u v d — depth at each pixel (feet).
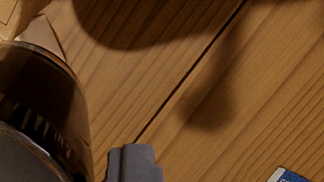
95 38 1.018
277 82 1.019
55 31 1.020
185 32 0.993
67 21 1.008
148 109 1.076
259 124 1.065
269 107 1.045
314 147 1.076
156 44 1.010
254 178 1.125
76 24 1.009
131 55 1.026
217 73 1.024
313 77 1.006
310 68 0.998
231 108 1.055
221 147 1.099
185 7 0.971
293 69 1.003
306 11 0.949
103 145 1.127
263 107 1.047
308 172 1.105
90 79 1.059
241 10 0.962
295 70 1.004
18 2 0.773
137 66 1.035
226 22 0.978
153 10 0.980
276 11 0.956
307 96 1.025
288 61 0.997
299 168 1.102
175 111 1.072
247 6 0.958
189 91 1.048
